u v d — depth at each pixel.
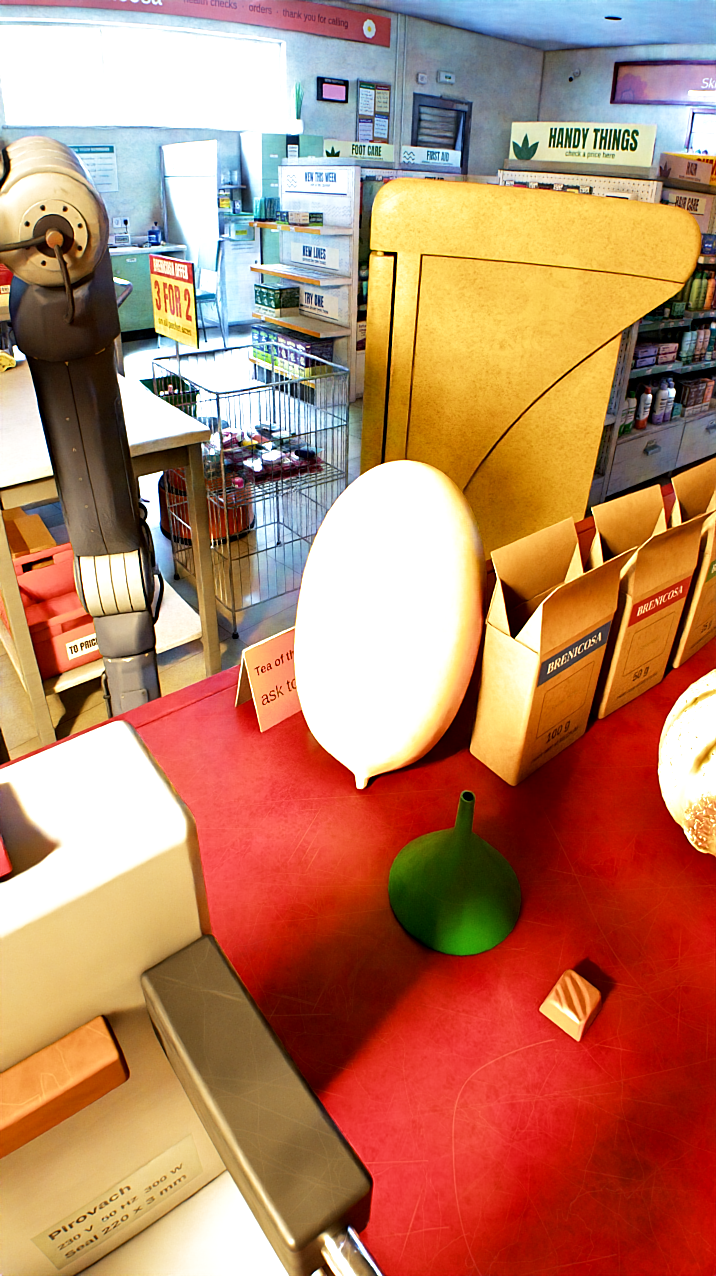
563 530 0.520
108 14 5.354
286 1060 0.176
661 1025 0.373
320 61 6.728
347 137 7.295
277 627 2.398
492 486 1.634
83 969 0.181
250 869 0.457
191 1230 0.270
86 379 0.715
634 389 3.522
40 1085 0.173
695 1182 0.303
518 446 1.582
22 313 0.650
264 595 2.574
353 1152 0.159
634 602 0.541
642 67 7.527
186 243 6.217
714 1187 0.301
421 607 0.456
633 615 0.548
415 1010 0.381
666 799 0.466
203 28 5.892
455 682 0.480
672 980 0.397
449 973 0.400
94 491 0.800
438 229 1.343
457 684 0.483
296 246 4.734
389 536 0.461
